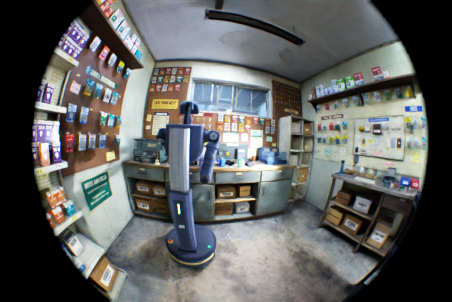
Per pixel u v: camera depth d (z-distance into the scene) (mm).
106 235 474
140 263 474
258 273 614
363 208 577
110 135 866
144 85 1507
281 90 2171
